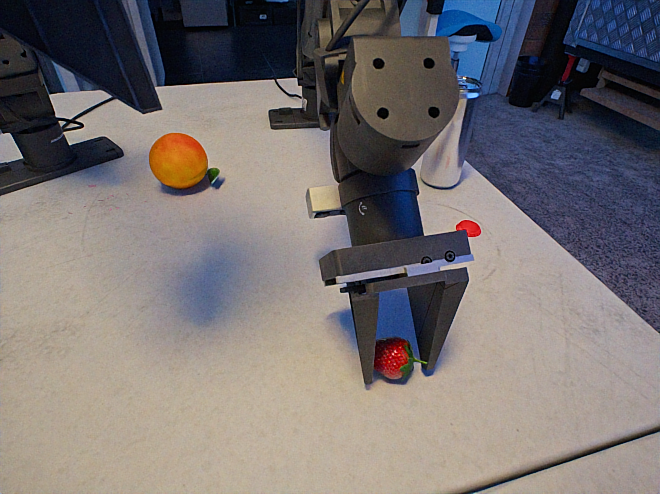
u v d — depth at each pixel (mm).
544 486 273
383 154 229
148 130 701
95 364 338
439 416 310
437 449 290
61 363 338
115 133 688
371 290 263
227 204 528
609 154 2318
